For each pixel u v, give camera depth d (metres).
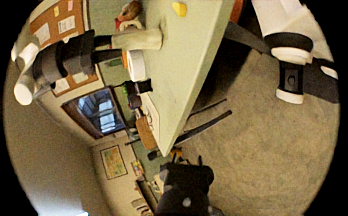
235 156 0.962
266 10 0.071
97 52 0.146
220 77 0.908
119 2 0.605
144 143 1.016
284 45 0.084
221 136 1.118
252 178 0.741
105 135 2.285
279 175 0.434
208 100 1.166
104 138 2.367
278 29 0.071
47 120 0.873
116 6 0.628
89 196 1.150
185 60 0.164
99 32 0.765
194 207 0.094
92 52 0.143
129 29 0.251
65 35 0.506
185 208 0.092
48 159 0.622
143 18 0.266
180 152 2.450
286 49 0.084
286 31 0.060
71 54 0.113
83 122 1.519
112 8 0.625
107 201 1.564
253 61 0.558
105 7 0.573
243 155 0.854
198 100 1.337
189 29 0.127
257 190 0.654
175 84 0.222
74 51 0.117
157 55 0.260
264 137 0.614
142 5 0.238
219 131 1.131
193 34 0.125
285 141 0.425
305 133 0.253
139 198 1.828
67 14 0.342
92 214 0.820
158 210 0.100
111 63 0.997
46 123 0.829
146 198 1.834
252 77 0.614
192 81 0.167
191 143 1.877
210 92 1.098
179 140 0.679
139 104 0.747
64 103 1.065
